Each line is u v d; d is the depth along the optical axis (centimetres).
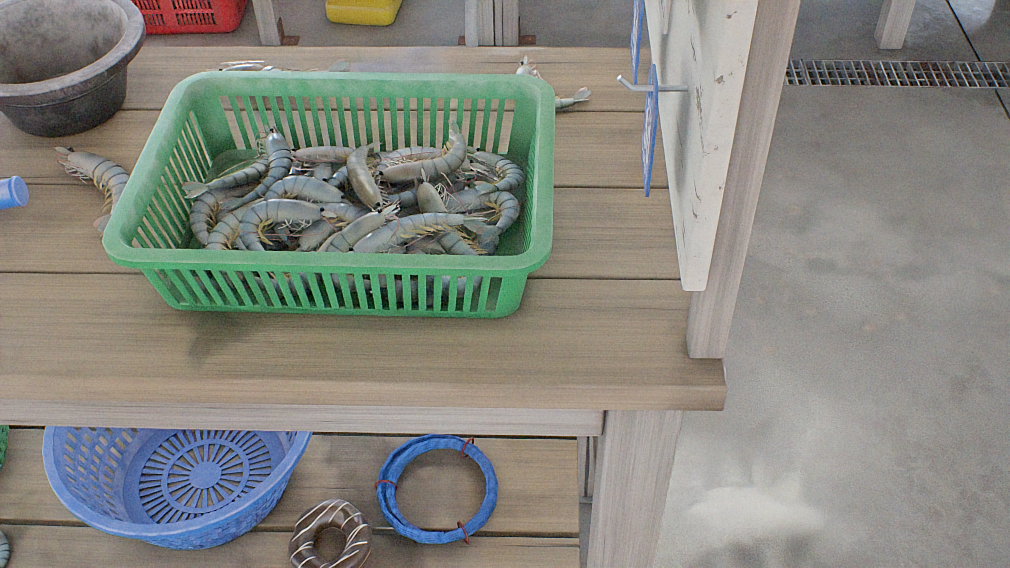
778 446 173.1
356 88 94.3
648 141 72.9
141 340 83.4
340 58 112.4
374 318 84.8
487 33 259.2
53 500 132.8
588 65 110.7
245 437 139.2
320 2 278.9
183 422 89.6
